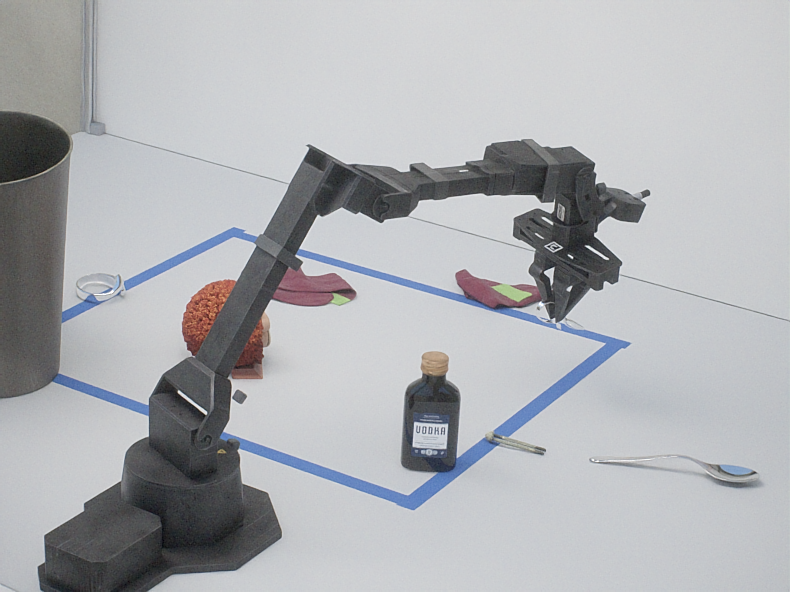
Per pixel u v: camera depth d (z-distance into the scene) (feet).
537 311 7.940
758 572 7.047
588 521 7.316
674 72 9.066
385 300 9.049
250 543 6.941
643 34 9.087
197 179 10.306
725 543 7.226
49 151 8.089
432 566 6.948
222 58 10.316
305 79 10.093
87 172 10.292
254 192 10.189
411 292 9.153
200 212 9.884
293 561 6.910
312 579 6.810
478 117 9.652
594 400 8.251
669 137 9.175
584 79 9.306
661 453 7.853
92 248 9.364
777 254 9.074
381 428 7.890
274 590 6.725
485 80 9.573
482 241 9.787
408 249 9.627
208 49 10.345
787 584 6.981
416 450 7.538
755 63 8.854
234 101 10.358
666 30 9.024
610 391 8.340
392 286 9.201
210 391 6.814
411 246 9.664
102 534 6.633
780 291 9.120
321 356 8.460
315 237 9.686
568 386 8.355
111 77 10.729
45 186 7.558
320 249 9.550
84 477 7.341
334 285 9.094
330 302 8.985
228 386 6.880
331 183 6.883
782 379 8.556
